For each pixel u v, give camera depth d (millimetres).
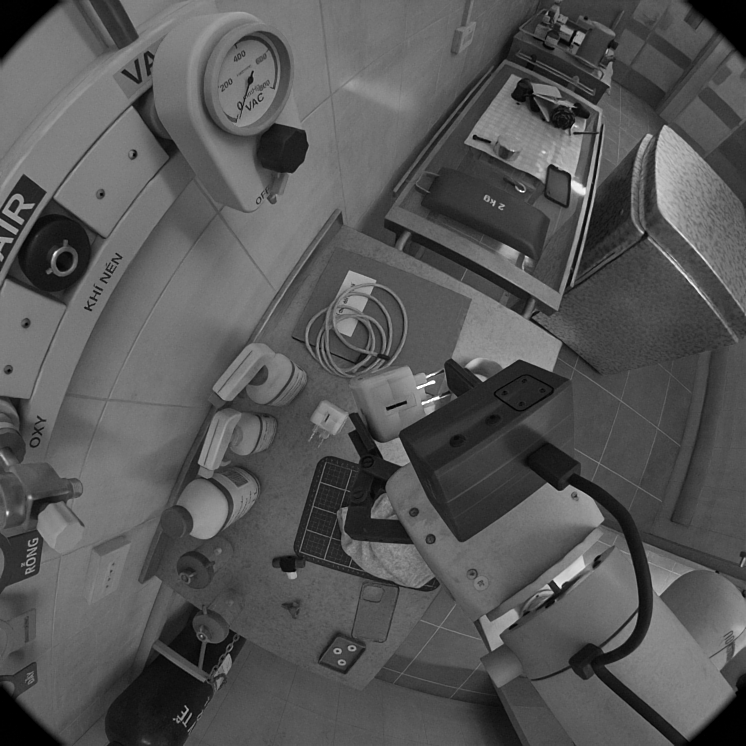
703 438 1238
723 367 1239
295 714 803
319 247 581
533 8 929
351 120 422
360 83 368
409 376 220
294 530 533
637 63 1634
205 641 362
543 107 710
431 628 1285
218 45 77
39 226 103
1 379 109
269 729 672
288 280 553
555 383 104
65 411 213
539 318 1450
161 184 171
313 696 950
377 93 428
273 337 588
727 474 969
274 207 396
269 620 500
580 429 1444
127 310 250
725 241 577
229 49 80
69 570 254
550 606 93
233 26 78
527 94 726
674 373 1492
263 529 532
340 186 539
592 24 595
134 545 417
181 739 348
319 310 579
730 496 891
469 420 109
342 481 545
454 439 101
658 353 996
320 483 544
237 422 399
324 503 538
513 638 98
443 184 654
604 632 73
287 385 467
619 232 744
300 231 505
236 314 458
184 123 105
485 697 1186
